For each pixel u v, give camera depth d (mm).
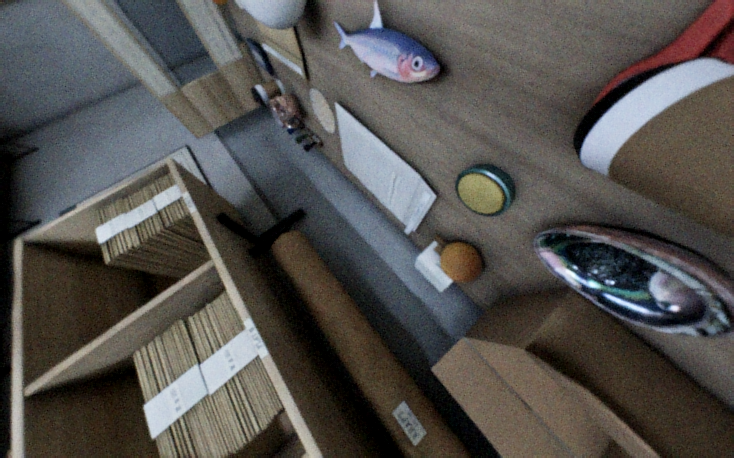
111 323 491
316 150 897
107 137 1029
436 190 395
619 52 138
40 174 941
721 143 83
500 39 183
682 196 95
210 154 927
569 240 234
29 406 312
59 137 1056
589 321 264
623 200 184
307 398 327
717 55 108
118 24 557
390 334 569
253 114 1035
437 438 356
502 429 378
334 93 473
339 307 458
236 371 317
